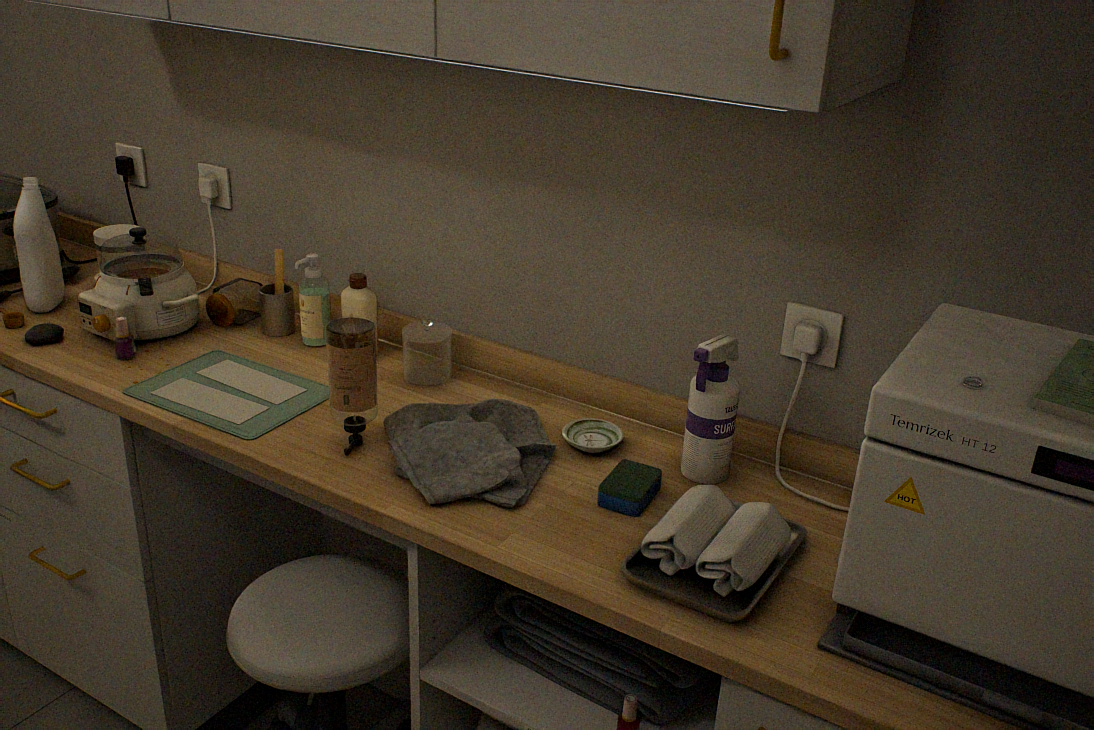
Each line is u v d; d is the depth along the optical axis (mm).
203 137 2054
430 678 1528
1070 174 1238
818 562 1348
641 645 1417
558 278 1700
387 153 1808
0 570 2168
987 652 1120
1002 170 1278
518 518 1414
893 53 1240
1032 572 1062
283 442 1579
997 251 1313
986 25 1233
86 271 2221
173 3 1509
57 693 2283
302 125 1896
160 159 2149
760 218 1472
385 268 1905
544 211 1670
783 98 1069
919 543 1119
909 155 1332
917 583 1137
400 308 1919
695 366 1615
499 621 1556
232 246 2119
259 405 1678
